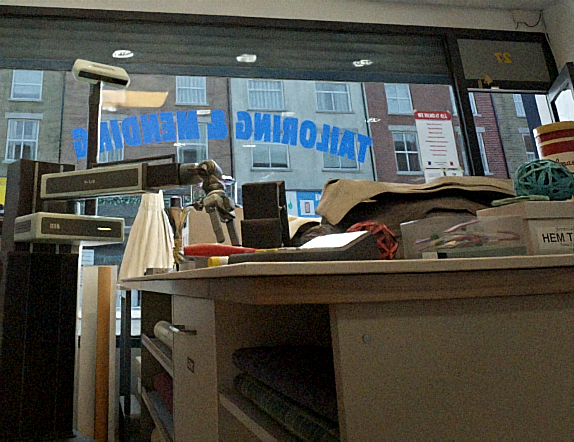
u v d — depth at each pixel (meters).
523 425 0.542
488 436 0.534
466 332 0.571
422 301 0.579
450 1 4.379
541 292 0.580
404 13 4.348
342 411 0.535
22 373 1.971
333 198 1.382
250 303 0.560
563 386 0.560
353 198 1.343
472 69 4.263
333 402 0.602
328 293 0.556
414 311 0.574
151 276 1.368
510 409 0.546
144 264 2.947
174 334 1.635
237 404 0.949
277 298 0.549
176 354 1.582
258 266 0.545
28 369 1.987
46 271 2.142
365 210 1.372
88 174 2.048
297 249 0.704
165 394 2.158
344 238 0.765
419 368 0.553
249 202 1.391
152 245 2.982
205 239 2.127
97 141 2.374
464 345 0.566
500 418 0.542
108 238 2.076
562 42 4.291
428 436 0.529
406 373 0.550
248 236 1.270
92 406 2.808
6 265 2.075
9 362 1.961
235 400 0.983
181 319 1.522
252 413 0.881
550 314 0.588
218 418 1.043
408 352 0.558
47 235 1.954
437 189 1.346
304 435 0.664
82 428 2.764
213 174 1.825
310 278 0.560
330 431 0.621
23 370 1.976
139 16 4.060
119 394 3.029
